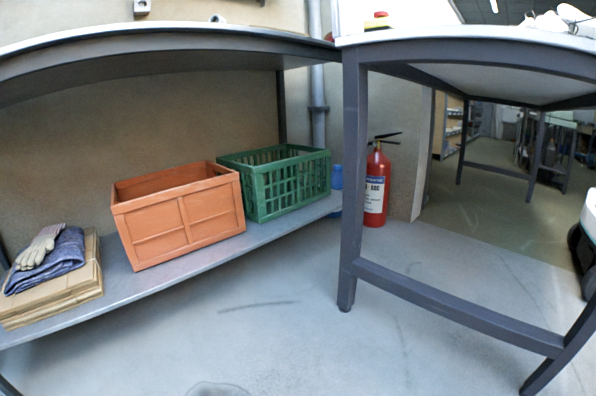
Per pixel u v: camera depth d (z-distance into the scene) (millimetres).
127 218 567
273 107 1317
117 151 831
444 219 1299
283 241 1186
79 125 689
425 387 451
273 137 1372
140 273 607
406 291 543
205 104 1051
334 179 1346
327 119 1517
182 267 647
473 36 285
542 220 1142
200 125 1064
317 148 1094
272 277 934
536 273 736
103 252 694
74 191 730
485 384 402
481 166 1651
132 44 362
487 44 278
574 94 445
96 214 816
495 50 272
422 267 925
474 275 824
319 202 1065
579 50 161
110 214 862
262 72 1206
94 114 722
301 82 1401
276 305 791
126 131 837
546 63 215
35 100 524
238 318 732
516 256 877
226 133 1168
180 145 1023
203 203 716
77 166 721
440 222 1270
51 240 484
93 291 475
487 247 987
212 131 1114
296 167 937
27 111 511
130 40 356
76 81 558
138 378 470
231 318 731
